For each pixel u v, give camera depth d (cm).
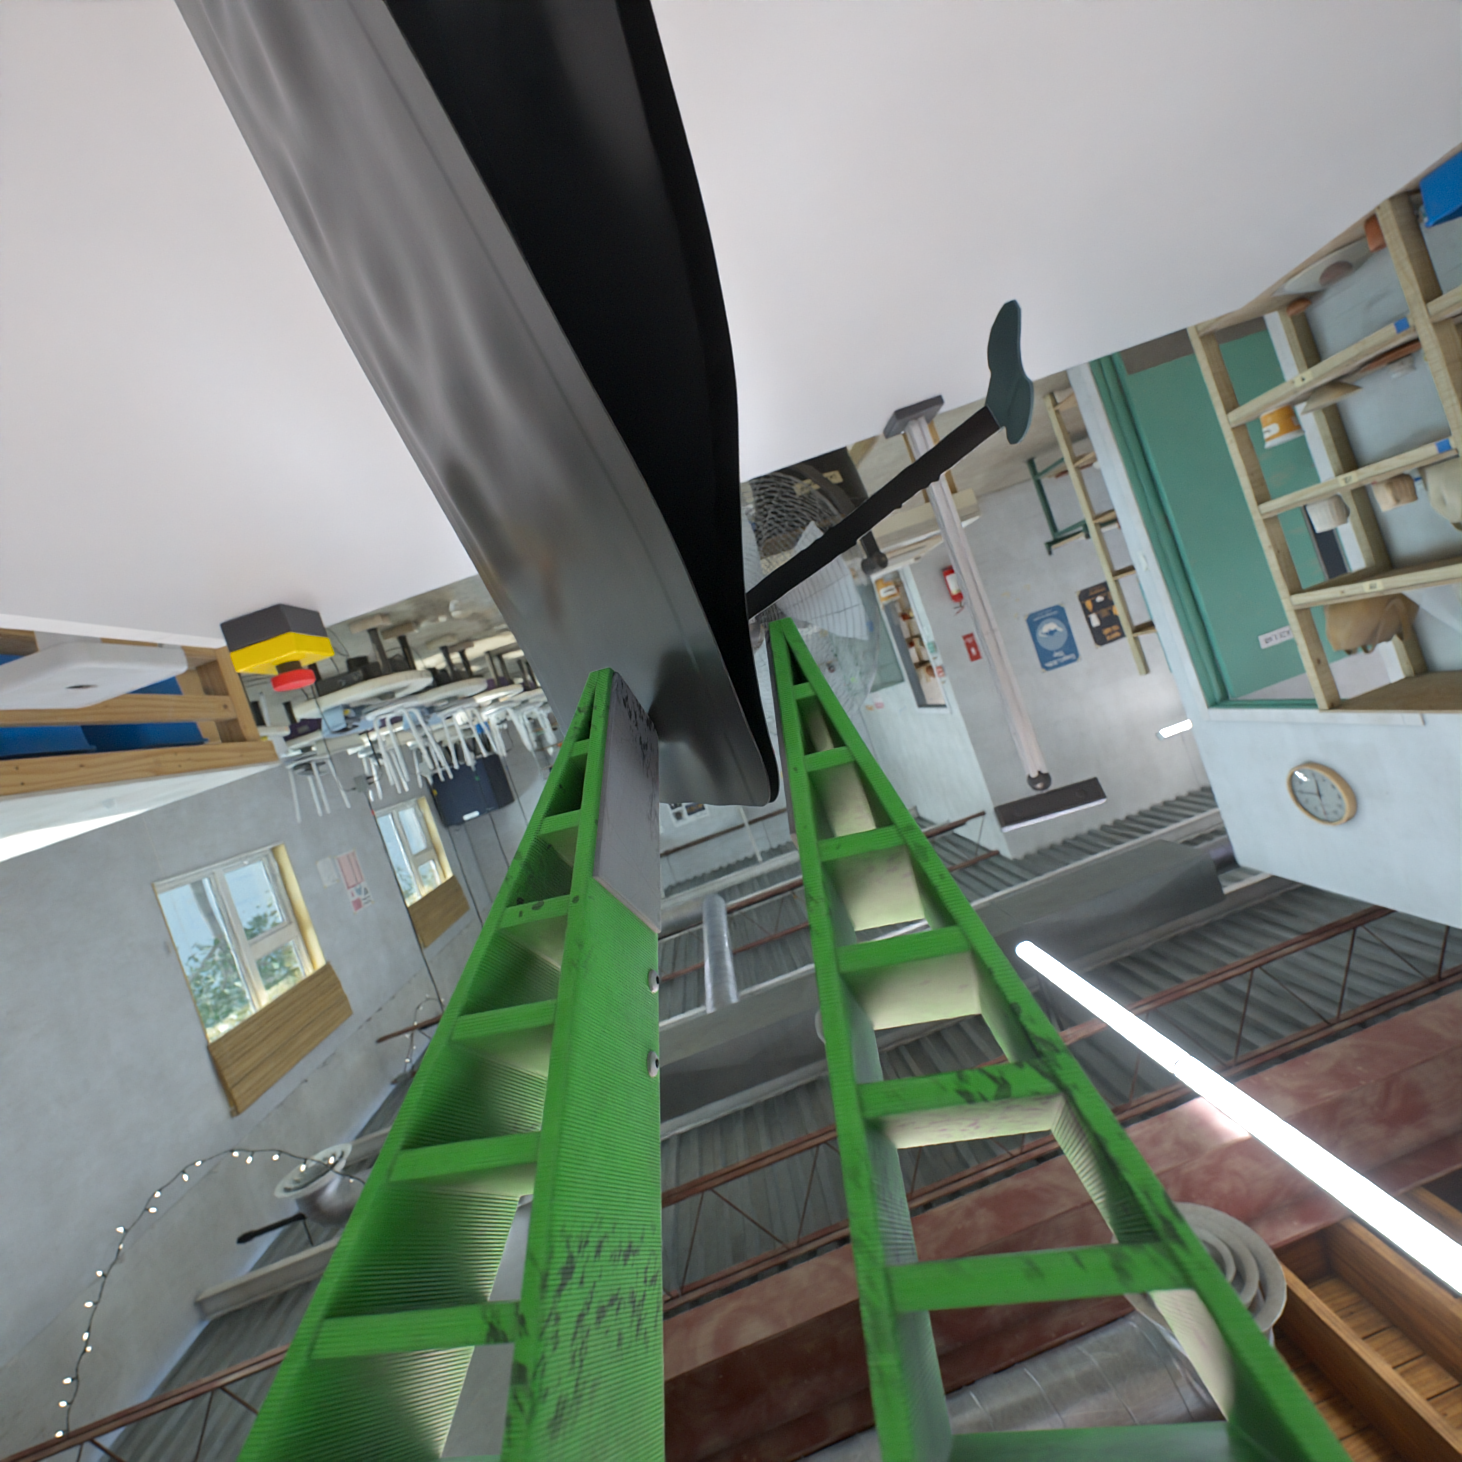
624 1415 6.7
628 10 10.6
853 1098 6.3
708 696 10.0
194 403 36.5
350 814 791.2
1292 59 40.3
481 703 637.4
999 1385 167.5
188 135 23.4
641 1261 7.7
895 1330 5.2
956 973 7.4
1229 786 374.2
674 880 1128.5
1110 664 731.6
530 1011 7.9
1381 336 194.2
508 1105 8.9
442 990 870.7
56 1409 346.5
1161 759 733.4
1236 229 61.4
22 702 154.9
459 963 941.4
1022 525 728.0
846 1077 6.4
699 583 10.6
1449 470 193.3
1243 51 38.1
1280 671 366.2
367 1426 6.9
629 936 9.6
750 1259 328.5
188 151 23.9
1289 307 246.5
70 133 22.1
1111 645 732.0
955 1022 466.3
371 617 391.1
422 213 10.7
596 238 11.5
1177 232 57.8
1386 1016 343.8
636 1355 7.1
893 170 37.7
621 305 11.5
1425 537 239.8
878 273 47.6
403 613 408.5
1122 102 38.7
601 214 11.4
